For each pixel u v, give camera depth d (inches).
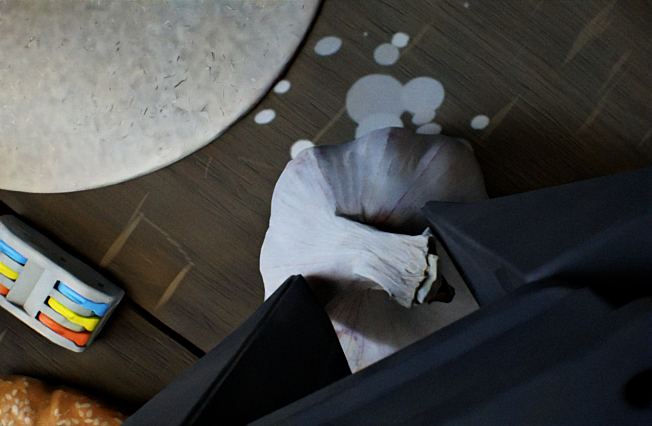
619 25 6.74
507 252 2.55
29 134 6.81
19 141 6.82
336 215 5.17
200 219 6.99
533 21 6.75
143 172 6.88
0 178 6.87
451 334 2.01
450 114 6.86
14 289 6.53
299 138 6.89
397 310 5.25
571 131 6.87
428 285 4.07
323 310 5.30
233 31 6.69
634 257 2.11
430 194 5.38
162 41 6.70
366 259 4.80
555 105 6.84
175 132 6.81
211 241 7.01
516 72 6.81
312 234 5.34
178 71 6.73
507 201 3.48
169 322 7.12
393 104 6.85
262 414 3.25
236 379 3.22
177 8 6.66
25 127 6.80
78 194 6.96
